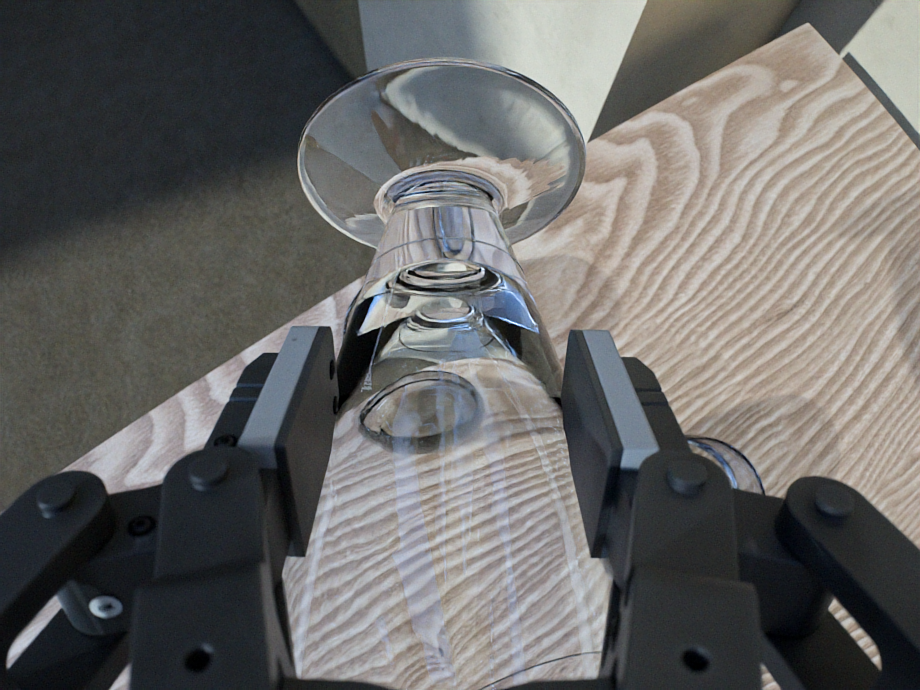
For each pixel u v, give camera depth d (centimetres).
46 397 111.2
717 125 49.9
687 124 49.7
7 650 5.5
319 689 5.4
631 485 8.4
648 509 7.3
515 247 45.8
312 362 10.1
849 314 46.5
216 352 116.0
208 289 118.9
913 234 49.0
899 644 5.7
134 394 112.8
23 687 6.6
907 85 57.9
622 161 48.3
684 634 5.2
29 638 36.4
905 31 54.5
